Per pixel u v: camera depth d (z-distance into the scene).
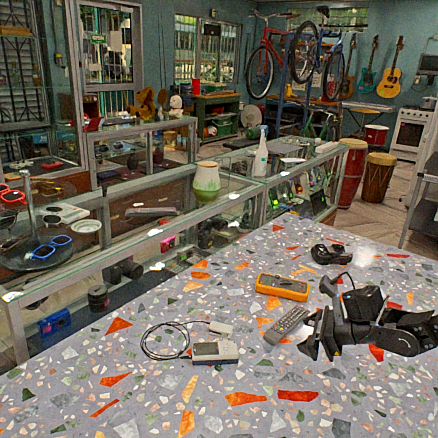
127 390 0.841
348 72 6.752
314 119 7.099
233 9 6.989
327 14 4.256
